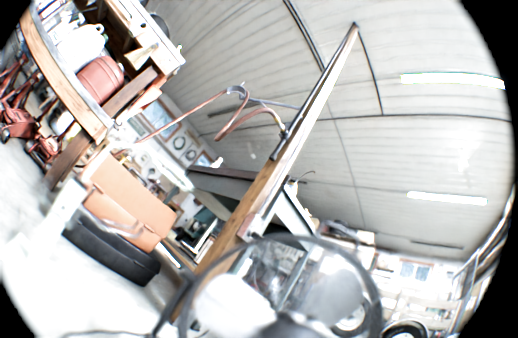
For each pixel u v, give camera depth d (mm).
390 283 5386
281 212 1043
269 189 949
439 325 793
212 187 1459
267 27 3014
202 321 348
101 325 317
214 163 1727
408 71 2129
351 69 2793
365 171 4384
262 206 894
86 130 890
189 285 405
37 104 2581
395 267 5684
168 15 3741
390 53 2144
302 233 1208
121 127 5882
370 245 4569
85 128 884
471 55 1049
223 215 1856
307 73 3376
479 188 2134
